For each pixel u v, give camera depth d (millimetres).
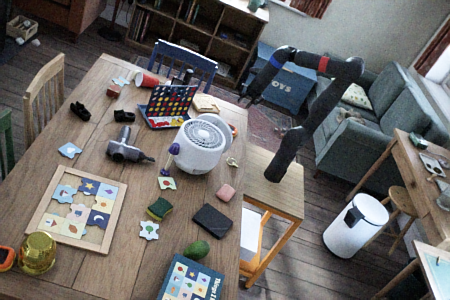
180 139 1673
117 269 1324
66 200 1434
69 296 1199
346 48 4249
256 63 4010
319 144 3586
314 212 3198
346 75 1702
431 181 2601
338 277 2768
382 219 2694
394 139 3067
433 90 3765
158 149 1848
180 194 1688
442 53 3700
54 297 1180
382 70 4356
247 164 2165
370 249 3122
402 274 2481
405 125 3361
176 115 2074
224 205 1740
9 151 1595
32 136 1797
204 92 2532
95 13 3833
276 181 2132
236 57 4393
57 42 3601
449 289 1883
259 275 2306
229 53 4373
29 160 1518
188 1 4083
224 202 1754
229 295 1413
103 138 1762
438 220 2305
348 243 2816
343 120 3245
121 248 1388
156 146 1858
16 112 2765
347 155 3324
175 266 1365
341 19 4075
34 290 1173
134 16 3868
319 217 3175
